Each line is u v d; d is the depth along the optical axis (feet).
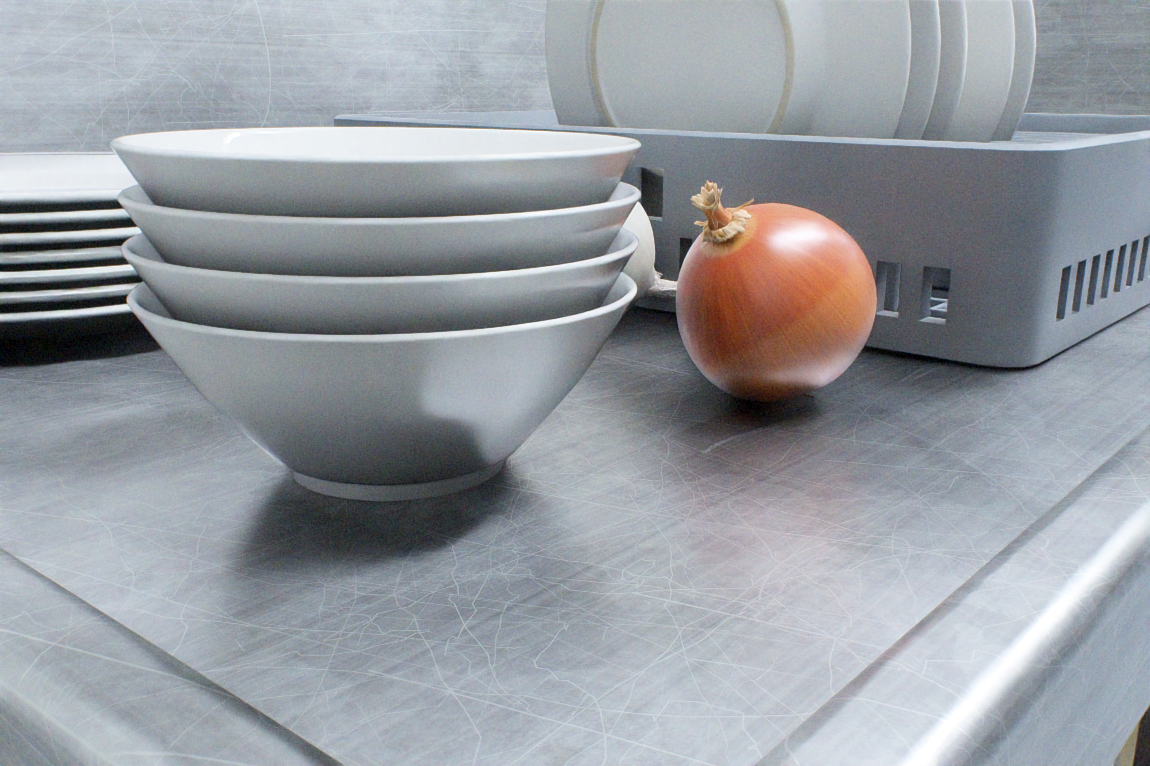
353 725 0.719
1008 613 0.726
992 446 1.281
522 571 0.944
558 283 0.972
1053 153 1.532
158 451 1.238
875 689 0.634
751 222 1.348
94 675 0.642
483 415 1.010
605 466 1.202
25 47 2.391
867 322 1.365
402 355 0.919
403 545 0.995
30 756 0.634
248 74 2.809
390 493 1.091
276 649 0.813
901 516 1.072
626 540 1.009
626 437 1.300
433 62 3.269
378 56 3.111
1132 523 0.882
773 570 0.951
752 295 1.315
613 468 1.196
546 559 0.968
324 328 0.926
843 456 1.242
